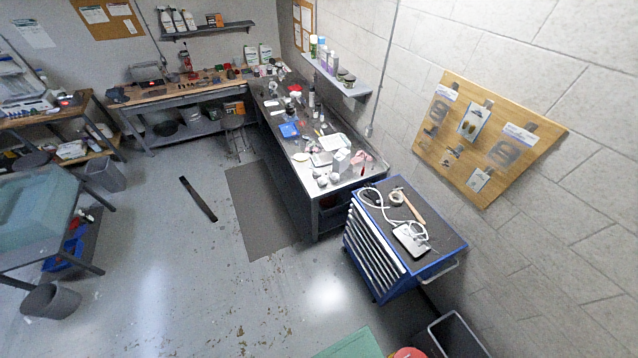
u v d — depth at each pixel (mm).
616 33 668
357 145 2164
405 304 2054
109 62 2911
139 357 1798
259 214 2702
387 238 1423
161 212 2727
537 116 890
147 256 2357
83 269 2113
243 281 2189
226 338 1882
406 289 1793
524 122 936
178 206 2787
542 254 1042
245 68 3433
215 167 3248
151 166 3262
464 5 1014
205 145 3583
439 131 1335
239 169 3216
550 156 902
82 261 2022
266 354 1811
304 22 2532
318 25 2288
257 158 3378
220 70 3337
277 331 1915
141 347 1841
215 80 3063
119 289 2139
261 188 2976
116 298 2087
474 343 1494
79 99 2695
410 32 1318
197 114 3364
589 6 698
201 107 3794
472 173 1179
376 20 1535
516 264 1171
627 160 724
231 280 2195
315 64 2144
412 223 1495
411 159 1649
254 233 2532
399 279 1434
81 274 2233
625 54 665
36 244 1867
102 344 1854
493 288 1347
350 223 1900
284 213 2713
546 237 1005
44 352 1819
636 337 837
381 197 1611
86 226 2418
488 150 1107
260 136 3741
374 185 1695
